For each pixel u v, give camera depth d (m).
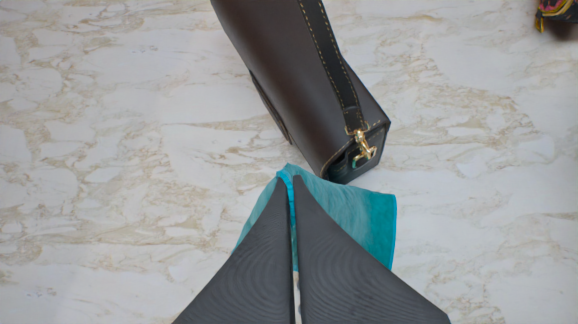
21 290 0.401
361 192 0.358
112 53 0.474
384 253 0.357
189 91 0.444
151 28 0.477
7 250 0.416
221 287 0.112
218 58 0.452
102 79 0.465
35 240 0.415
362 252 0.118
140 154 0.428
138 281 0.387
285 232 0.130
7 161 0.449
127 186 0.419
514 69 0.400
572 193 0.357
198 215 0.399
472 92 0.398
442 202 0.370
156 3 0.488
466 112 0.393
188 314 0.106
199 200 0.403
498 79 0.399
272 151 0.409
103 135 0.442
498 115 0.388
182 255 0.389
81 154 0.438
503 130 0.383
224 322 0.102
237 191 0.401
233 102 0.432
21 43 0.498
